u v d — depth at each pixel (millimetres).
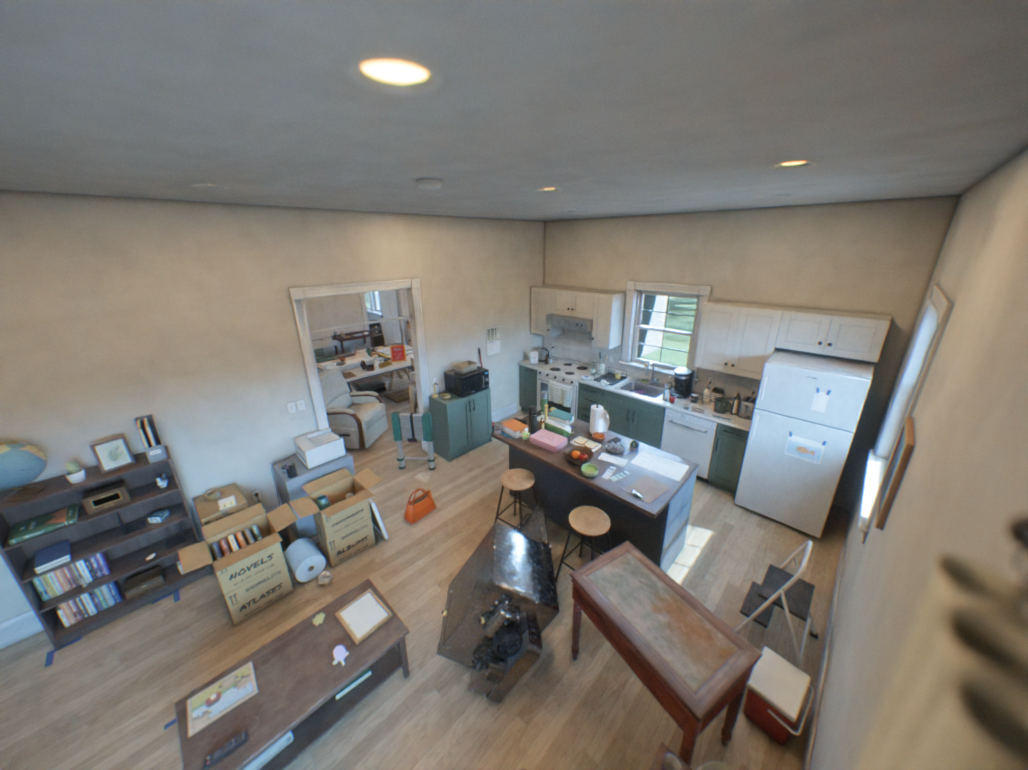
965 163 1775
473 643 2408
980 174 2092
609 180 2110
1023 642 348
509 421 3959
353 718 2336
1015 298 1060
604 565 2476
